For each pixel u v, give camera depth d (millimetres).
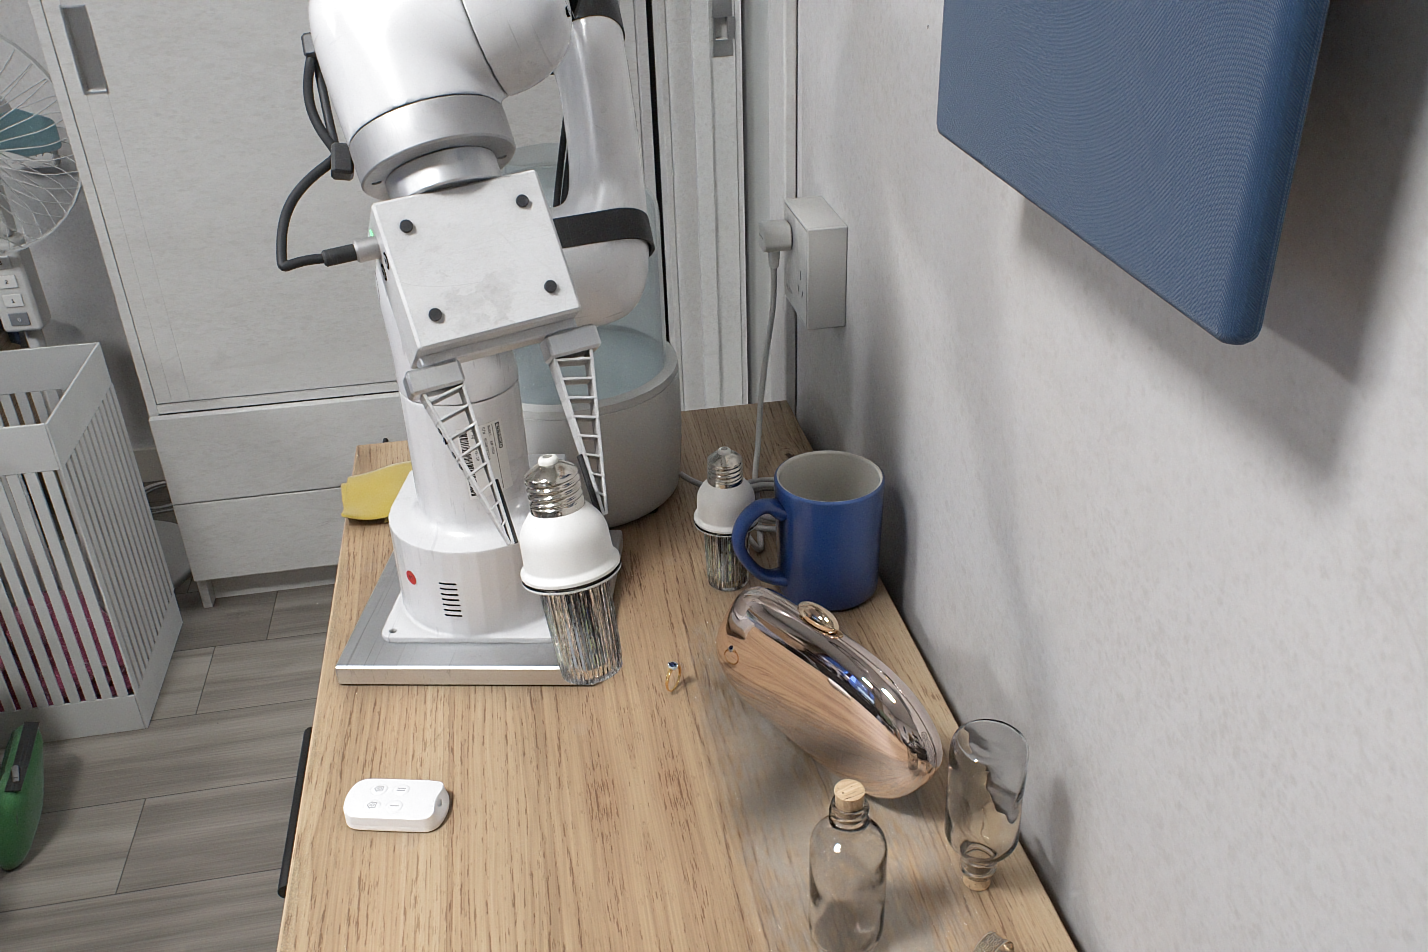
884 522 989
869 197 929
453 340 585
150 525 2208
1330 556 432
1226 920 531
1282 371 447
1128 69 416
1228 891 527
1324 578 437
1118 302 562
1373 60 385
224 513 2257
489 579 853
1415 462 386
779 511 894
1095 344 589
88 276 2574
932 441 846
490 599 861
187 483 2217
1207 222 379
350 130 594
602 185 792
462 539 853
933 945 661
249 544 2295
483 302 591
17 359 2037
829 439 1141
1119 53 421
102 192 1978
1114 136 430
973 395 758
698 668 871
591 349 619
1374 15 382
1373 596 412
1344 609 428
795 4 1075
